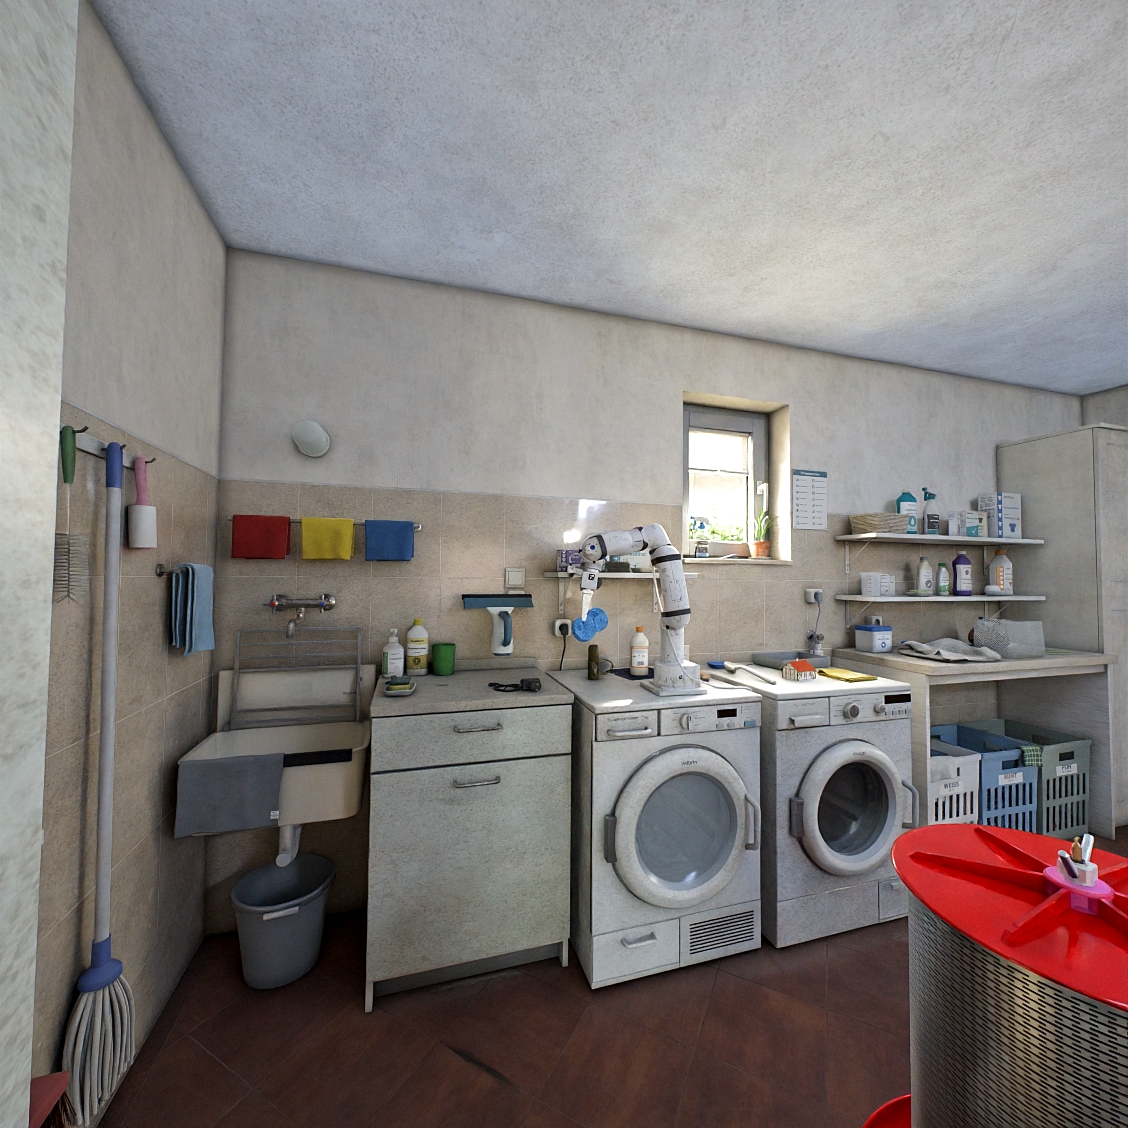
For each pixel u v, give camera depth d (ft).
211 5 3.381
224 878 5.674
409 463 6.410
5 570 0.410
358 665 5.997
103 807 3.449
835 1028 4.515
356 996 4.812
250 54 3.698
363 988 4.906
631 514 7.303
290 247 5.879
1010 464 9.361
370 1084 3.982
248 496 5.863
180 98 4.045
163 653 4.551
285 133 4.358
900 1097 2.765
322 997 4.797
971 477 9.385
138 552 4.098
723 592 7.720
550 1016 4.612
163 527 4.505
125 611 3.927
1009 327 7.590
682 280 6.463
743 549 8.361
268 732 5.709
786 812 5.474
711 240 5.692
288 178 4.854
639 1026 4.518
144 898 4.301
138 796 4.172
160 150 4.325
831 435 8.437
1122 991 1.590
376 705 4.703
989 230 5.489
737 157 4.565
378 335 6.347
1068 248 5.775
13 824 0.423
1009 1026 1.779
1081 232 5.508
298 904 4.941
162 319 4.416
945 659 7.040
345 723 5.951
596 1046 4.322
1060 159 4.556
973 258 5.969
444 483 6.531
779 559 8.352
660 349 7.530
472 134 4.352
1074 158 4.544
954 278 6.369
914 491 8.951
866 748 5.650
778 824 5.439
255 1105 3.818
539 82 3.888
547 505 6.932
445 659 6.114
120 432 3.812
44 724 0.457
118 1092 3.904
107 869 3.459
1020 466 9.207
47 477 0.455
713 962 5.277
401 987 4.877
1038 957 1.730
